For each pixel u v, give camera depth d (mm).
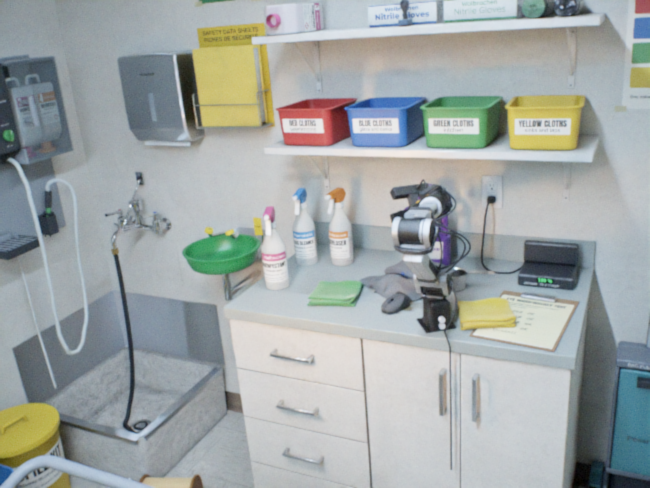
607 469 2131
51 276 2810
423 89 2166
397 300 1925
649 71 1859
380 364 1889
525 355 1665
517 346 1682
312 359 1977
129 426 2923
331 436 2070
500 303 1865
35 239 2524
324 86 2315
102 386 3087
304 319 1931
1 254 2423
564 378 1658
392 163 2307
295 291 2128
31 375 2740
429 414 1877
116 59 2666
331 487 2151
